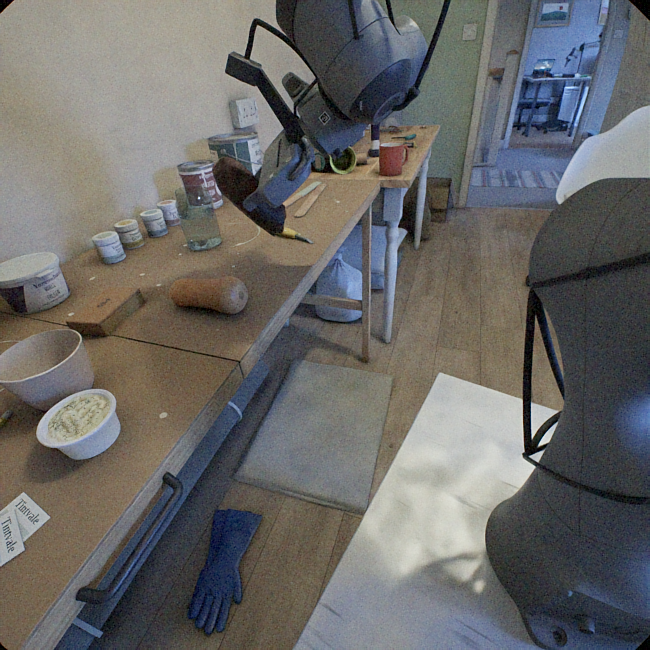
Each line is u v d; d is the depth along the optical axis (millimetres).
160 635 827
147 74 921
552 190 3227
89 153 810
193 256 745
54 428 350
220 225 886
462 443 507
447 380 609
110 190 876
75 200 797
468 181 2874
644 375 207
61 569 274
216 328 526
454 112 2633
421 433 527
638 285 187
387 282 1445
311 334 1742
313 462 1170
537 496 312
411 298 1935
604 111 4132
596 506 250
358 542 412
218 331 520
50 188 742
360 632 344
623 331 200
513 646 325
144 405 411
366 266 1268
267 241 779
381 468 1142
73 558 280
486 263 2193
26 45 651
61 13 698
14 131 663
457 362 1509
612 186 218
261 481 1126
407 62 381
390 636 340
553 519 293
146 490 333
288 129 510
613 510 241
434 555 394
